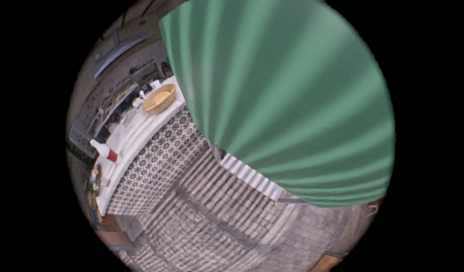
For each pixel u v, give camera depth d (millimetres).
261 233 877
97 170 331
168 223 925
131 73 1790
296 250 615
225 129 362
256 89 165
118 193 411
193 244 793
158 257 514
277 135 217
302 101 124
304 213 929
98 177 331
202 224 966
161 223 906
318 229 722
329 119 107
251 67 137
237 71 158
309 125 143
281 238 798
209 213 1046
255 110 207
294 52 80
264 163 367
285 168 295
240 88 186
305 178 256
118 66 1309
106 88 1307
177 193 1164
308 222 838
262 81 146
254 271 507
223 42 121
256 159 386
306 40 57
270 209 1038
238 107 233
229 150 508
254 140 296
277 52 94
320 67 70
